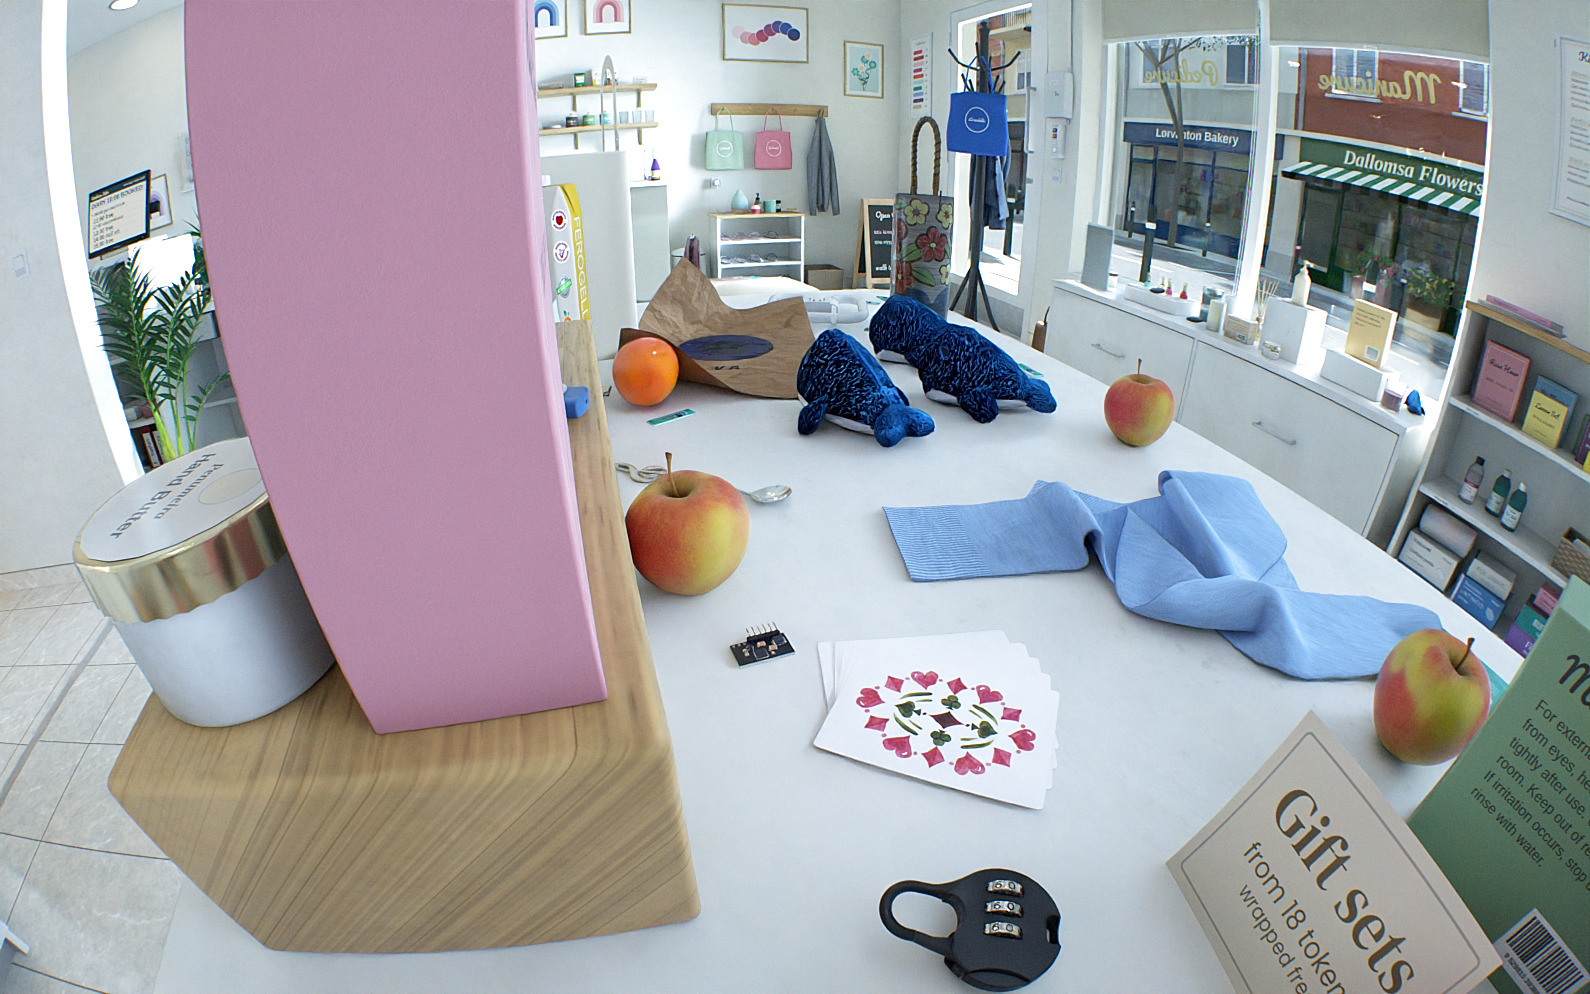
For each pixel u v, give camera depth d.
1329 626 0.254
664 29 3.763
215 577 0.101
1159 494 0.395
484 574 0.110
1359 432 1.387
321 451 0.090
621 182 0.592
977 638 0.278
